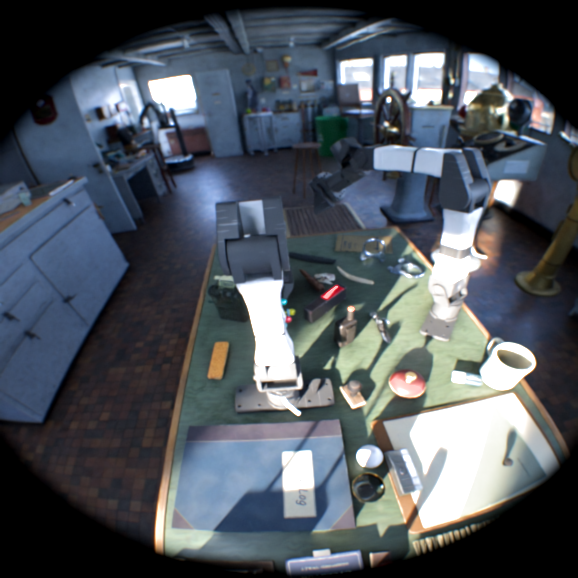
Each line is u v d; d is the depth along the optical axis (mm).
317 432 517
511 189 2856
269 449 498
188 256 2721
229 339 750
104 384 1600
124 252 2904
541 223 2554
